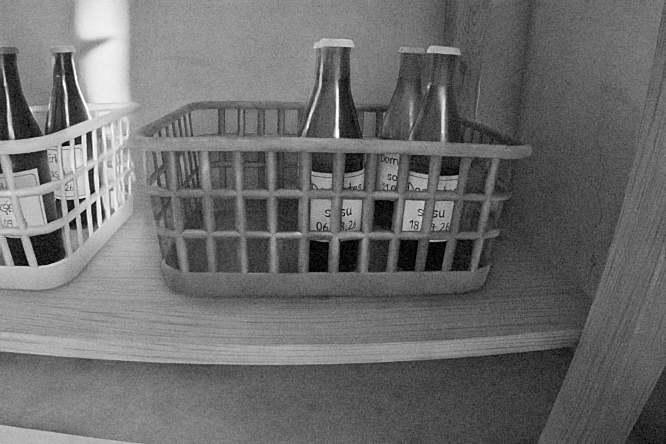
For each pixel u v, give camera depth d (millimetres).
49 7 690
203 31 743
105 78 753
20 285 383
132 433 466
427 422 517
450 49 386
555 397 553
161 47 745
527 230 818
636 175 304
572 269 667
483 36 703
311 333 366
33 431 429
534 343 376
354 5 752
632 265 308
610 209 575
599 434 348
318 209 417
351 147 348
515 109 852
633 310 304
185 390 547
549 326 382
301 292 413
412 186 426
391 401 552
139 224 568
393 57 794
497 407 539
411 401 552
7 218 385
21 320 342
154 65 755
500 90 835
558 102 702
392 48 787
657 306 294
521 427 503
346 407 539
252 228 564
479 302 422
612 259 333
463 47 707
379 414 529
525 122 820
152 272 447
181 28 736
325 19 757
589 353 355
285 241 531
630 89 523
